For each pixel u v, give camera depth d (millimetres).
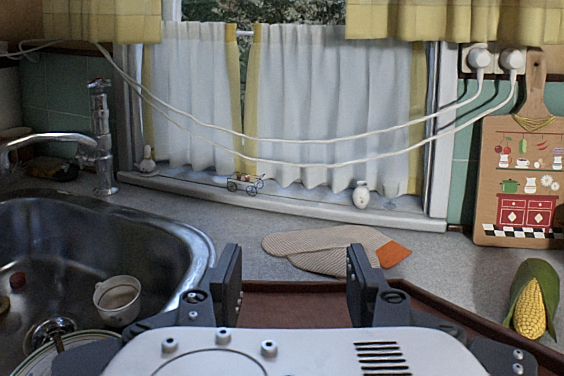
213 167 785
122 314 489
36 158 762
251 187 714
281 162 632
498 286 449
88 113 779
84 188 705
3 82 791
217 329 87
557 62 552
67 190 689
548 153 526
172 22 739
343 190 708
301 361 73
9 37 845
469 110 584
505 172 541
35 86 819
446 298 436
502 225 537
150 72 768
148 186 726
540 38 464
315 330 88
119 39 612
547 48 555
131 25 627
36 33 817
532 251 518
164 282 576
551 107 551
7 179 666
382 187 661
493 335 276
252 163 709
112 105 760
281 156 694
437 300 365
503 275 470
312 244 553
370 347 78
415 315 109
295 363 72
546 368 220
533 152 532
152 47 764
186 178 741
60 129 806
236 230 599
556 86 548
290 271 499
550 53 554
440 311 354
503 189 540
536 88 537
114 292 546
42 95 815
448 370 69
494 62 550
